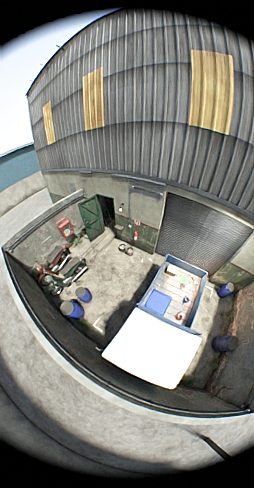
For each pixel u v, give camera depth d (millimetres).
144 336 1529
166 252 4585
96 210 4713
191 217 3040
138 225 4160
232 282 3227
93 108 1782
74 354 1189
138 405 535
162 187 2744
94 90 1277
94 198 4298
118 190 3570
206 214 2706
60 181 4950
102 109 1749
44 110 2043
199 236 3266
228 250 2892
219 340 2160
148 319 1718
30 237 3170
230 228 2483
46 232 3714
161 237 4205
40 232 3480
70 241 5006
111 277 4185
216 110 854
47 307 2383
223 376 1196
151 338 1501
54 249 4338
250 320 1850
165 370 1107
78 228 5137
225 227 2569
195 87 660
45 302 2589
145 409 476
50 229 3829
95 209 4639
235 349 1642
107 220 6422
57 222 3994
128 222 4346
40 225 3381
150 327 1626
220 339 2159
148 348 1391
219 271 3379
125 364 1214
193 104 994
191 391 1156
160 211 3278
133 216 4004
